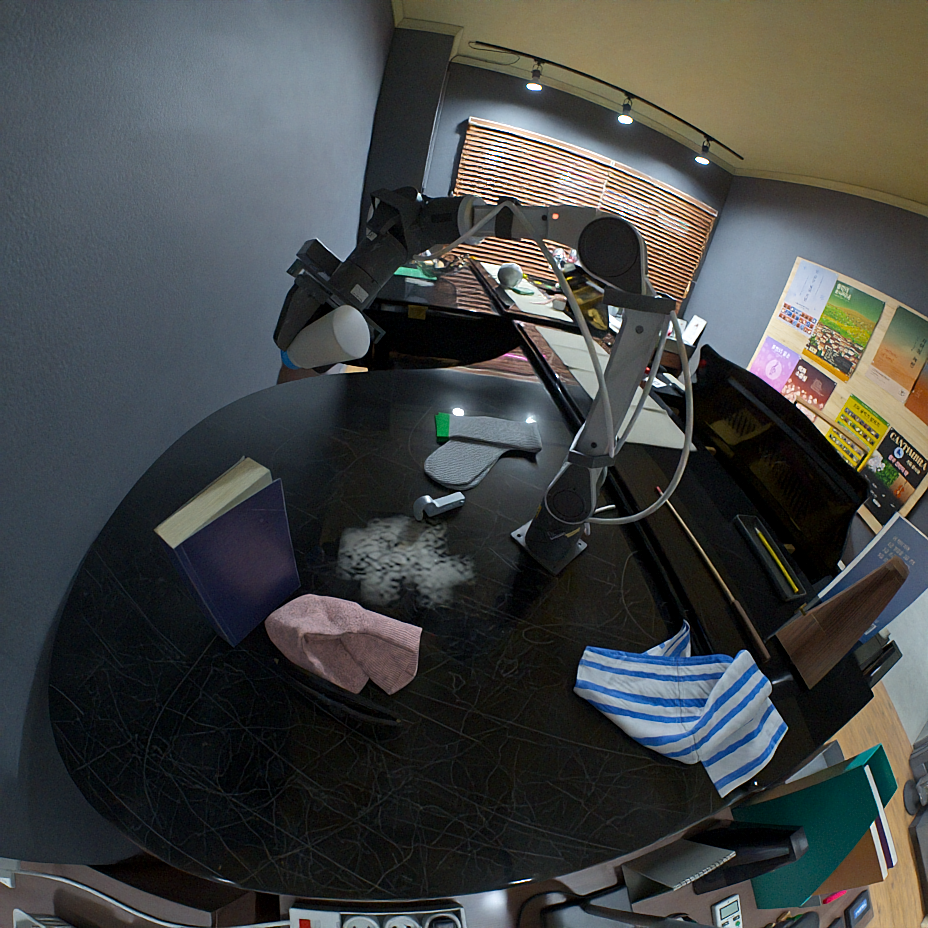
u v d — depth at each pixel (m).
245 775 0.227
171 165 0.390
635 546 0.574
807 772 0.434
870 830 0.144
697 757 0.284
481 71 2.157
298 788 0.234
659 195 2.888
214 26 0.284
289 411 0.677
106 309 0.358
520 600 0.457
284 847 0.185
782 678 0.365
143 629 0.298
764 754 0.268
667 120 2.269
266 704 0.289
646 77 1.642
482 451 0.685
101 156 0.239
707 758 0.295
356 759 0.270
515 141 2.568
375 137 2.057
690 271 3.448
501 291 1.821
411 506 0.552
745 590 0.498
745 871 0.239
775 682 0.360
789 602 0.486
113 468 0.426
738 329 2.976
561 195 2.897
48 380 0.272
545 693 0.360
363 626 0.334
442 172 2.734
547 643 0.412
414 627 0.358
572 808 0.257
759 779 0.251
